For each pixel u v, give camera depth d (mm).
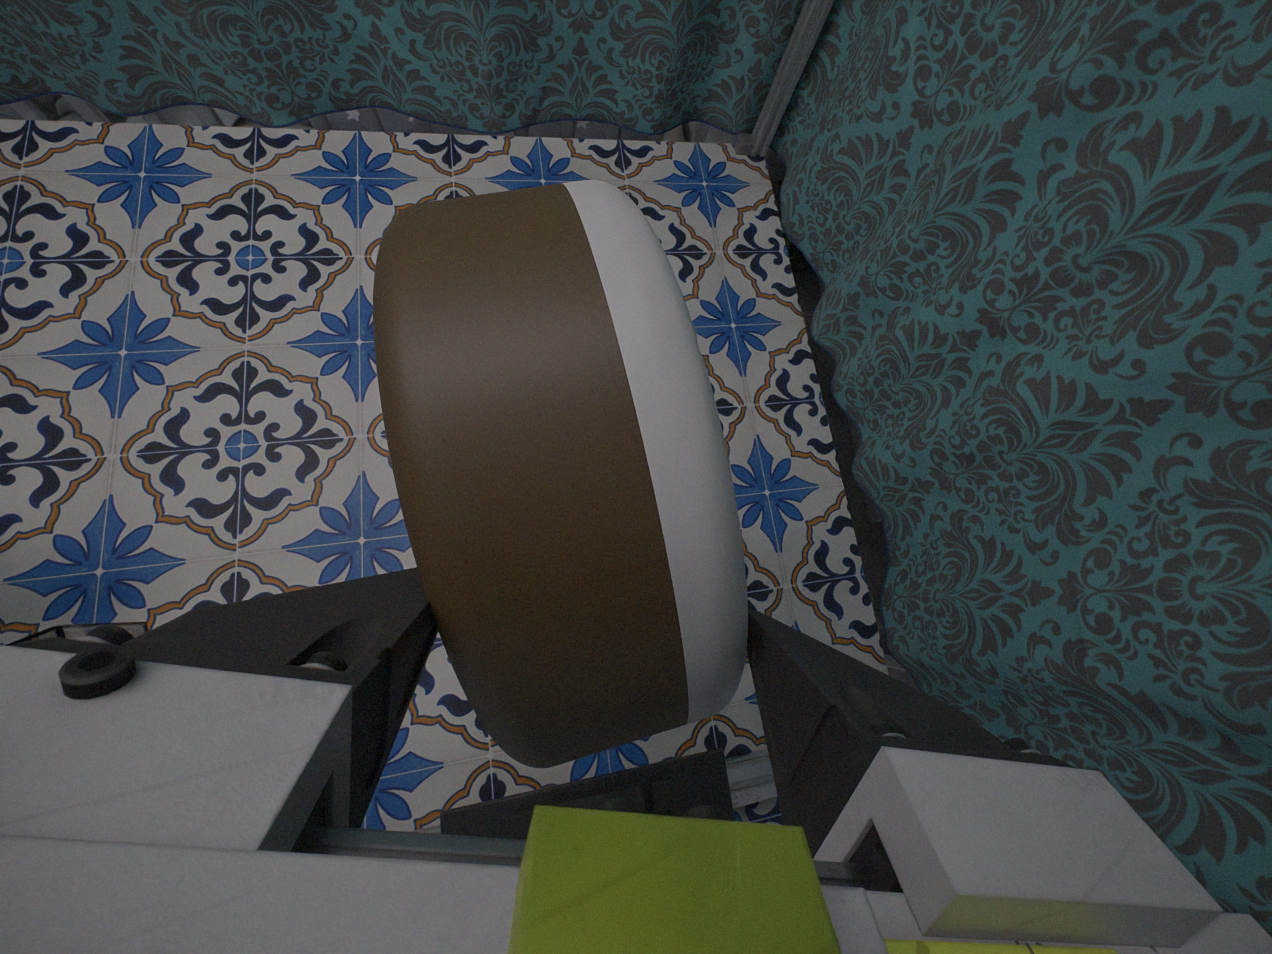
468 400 101
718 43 571
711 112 651
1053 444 355
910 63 426
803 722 105
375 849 66
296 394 488
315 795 63
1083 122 311
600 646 111
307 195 543
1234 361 253
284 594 94
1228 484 269
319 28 496
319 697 66
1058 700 360
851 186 532
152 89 521
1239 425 262
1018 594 379
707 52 578
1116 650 308
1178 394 279
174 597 428
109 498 438
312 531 460
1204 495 279
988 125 361
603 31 534
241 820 52
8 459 433
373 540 467
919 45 413
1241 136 242
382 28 500
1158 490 301
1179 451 288
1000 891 65
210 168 531
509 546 101
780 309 612
